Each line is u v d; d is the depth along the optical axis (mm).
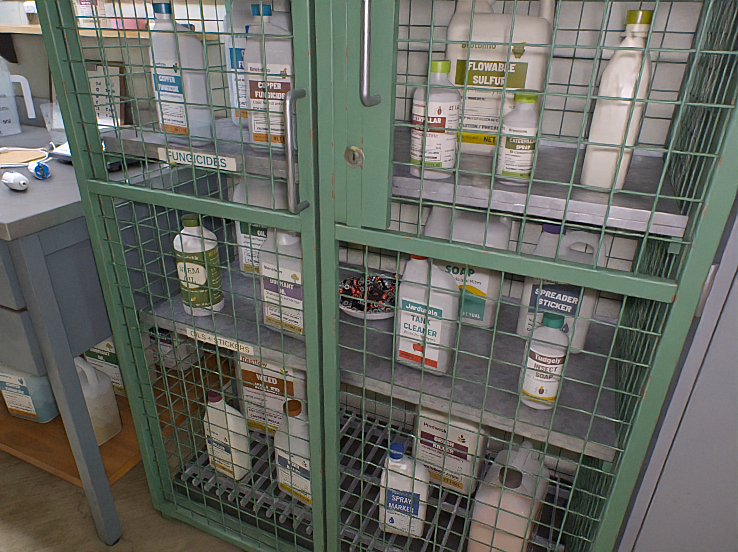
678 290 616
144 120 1502
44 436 1401
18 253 962
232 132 1115
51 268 1060
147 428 1245
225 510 1322
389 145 692
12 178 1050
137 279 1277
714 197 562
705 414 732
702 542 816
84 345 1171
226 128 1154
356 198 744
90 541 1342
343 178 739
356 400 1633
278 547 1241
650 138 1020
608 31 964
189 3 1311
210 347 1818
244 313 1171
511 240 1201
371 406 1617
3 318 1046
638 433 711
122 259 1072
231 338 1052
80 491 1483
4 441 1381
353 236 771
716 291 662
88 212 992
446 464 1299
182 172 1263
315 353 899
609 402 921
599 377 987
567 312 1021
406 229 1319
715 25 809
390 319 1163
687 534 821
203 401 1575
